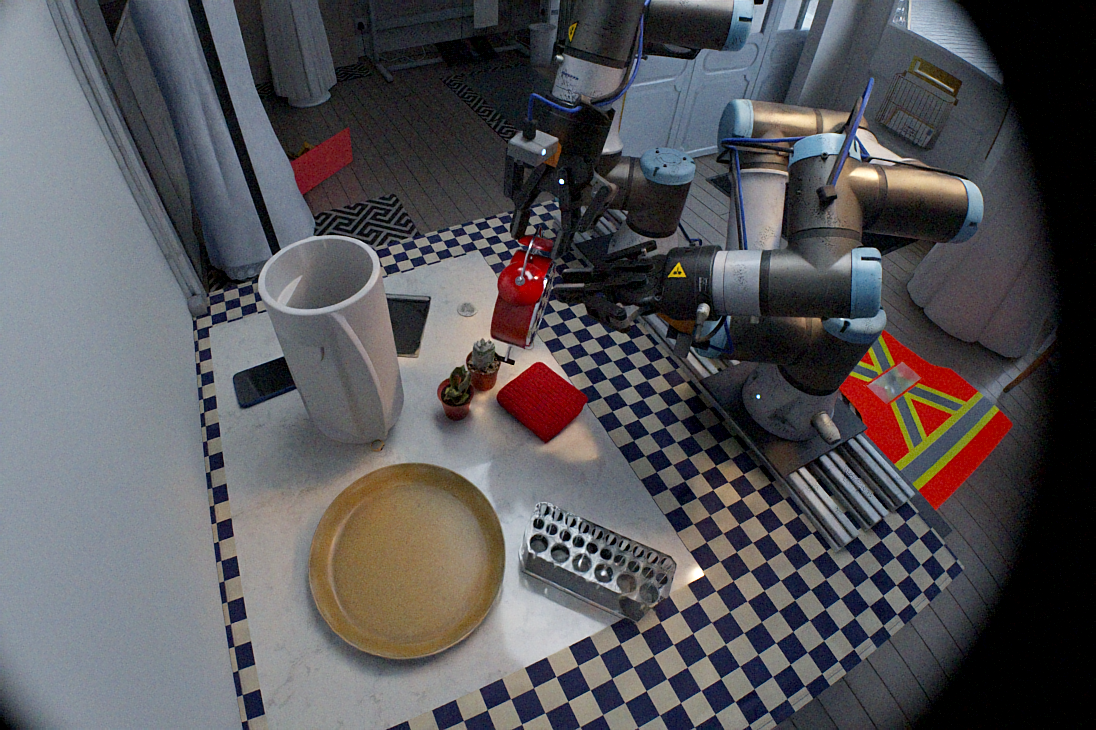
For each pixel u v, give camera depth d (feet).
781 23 8.033
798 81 8.150
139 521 1.544
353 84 11.429
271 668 1.836
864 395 5.393
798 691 1.710
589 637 1.896
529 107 1.542
